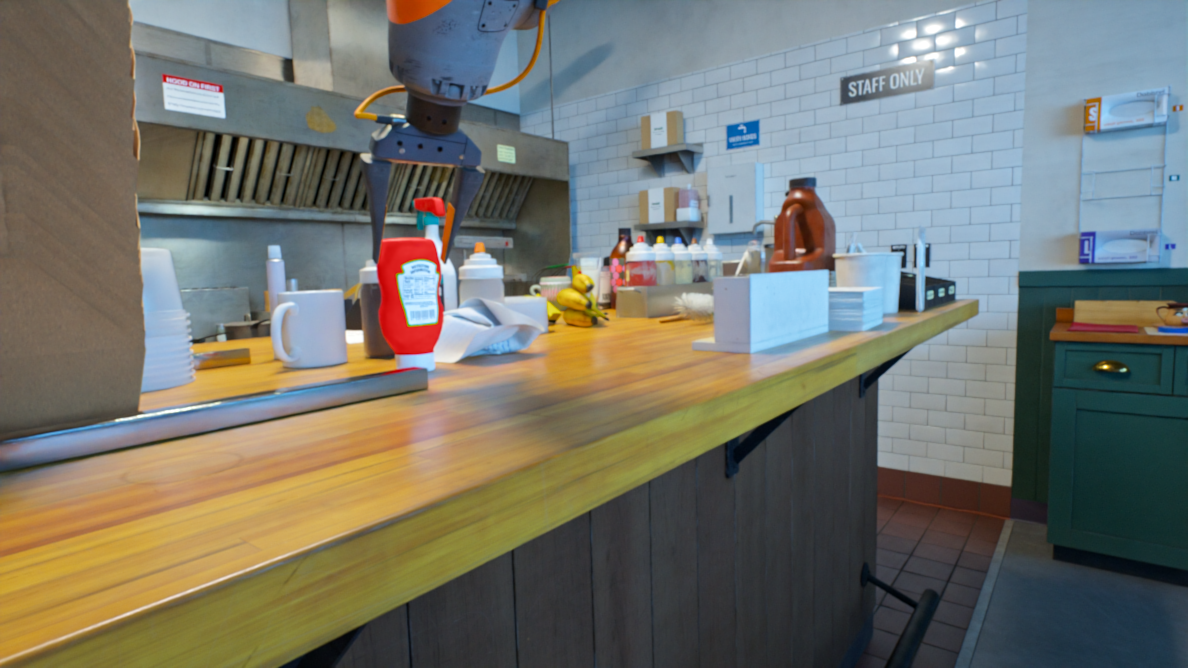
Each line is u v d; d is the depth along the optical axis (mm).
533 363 787
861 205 3162
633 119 3933
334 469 375
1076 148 2627
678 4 3674
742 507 1208
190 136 2608
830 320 1059
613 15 3953
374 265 876
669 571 1004
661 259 1532
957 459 3004
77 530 294
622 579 902
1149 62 2466
